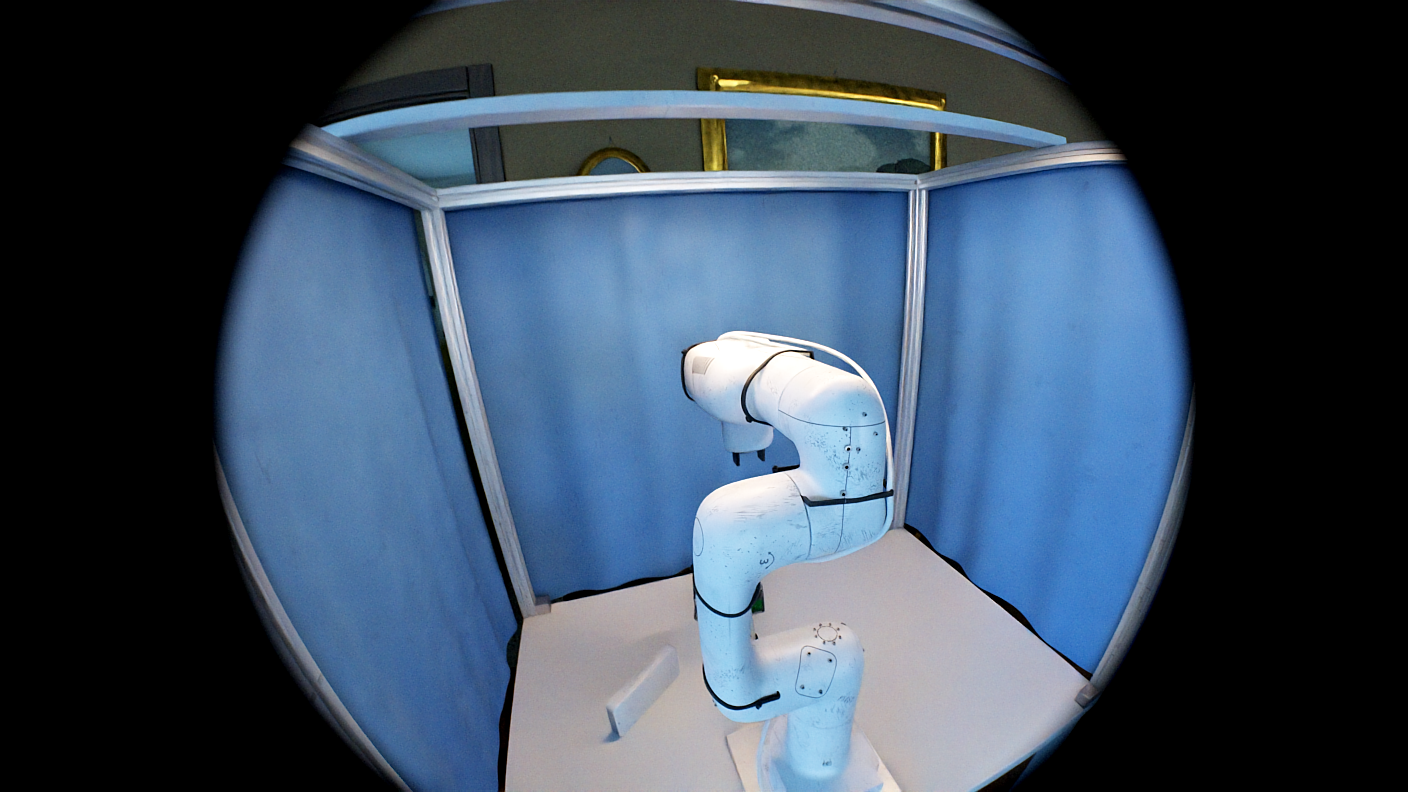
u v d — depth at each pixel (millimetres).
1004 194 679
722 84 1249
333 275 391
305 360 330
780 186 750
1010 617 763
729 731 621
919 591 865
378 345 477
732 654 362
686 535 977
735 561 333
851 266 879
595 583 946
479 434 748
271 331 290
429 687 441
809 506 340
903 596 857
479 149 1151
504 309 739
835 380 342
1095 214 527
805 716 448
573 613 885
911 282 888
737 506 343
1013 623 747
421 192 568
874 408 337
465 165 4577
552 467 851
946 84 1472
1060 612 662
